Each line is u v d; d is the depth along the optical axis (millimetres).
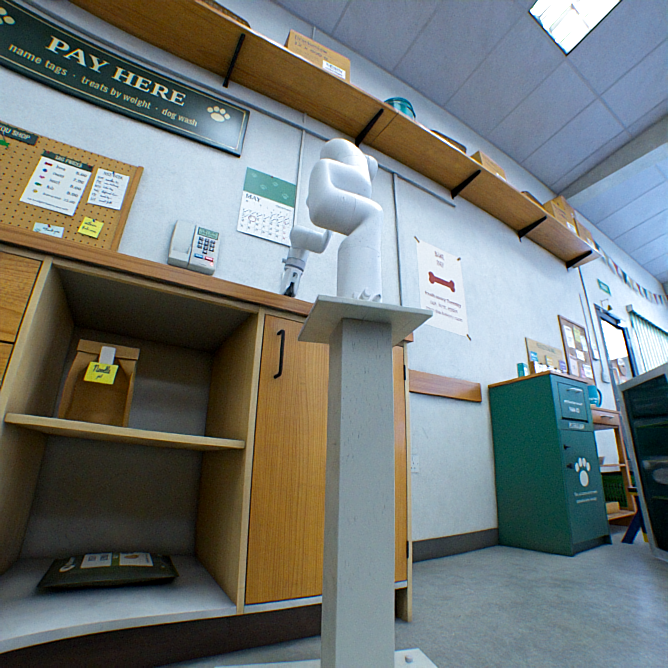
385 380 673
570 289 3462
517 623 917
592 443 1986
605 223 4563
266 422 919
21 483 833
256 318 1004
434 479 1847
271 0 2361
